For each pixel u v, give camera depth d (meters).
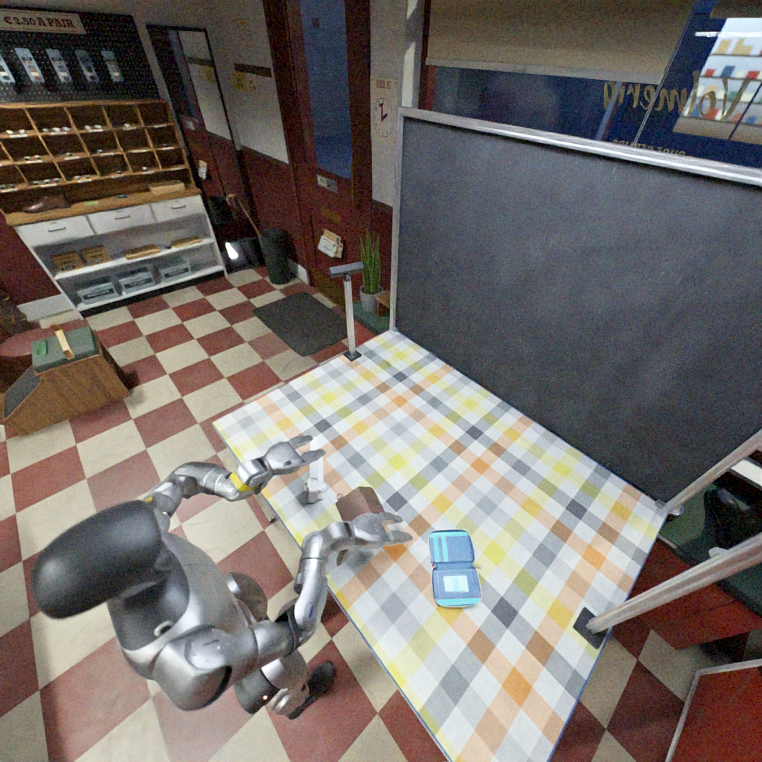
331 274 1.175
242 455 1.110
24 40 2.119
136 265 3.132
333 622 1.457
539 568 0.900
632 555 0.933
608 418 1.044
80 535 0.419
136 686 1.290
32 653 1.347
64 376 2.017
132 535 0.437
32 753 1.161
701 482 0.905
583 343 0.989
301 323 2.989
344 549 0.783
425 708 0.700
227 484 0.770
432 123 1.014
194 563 0.605
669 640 1.434
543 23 1.233
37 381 1.981
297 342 2.800
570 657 0.769
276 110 2.550
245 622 0.745
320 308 3.170
